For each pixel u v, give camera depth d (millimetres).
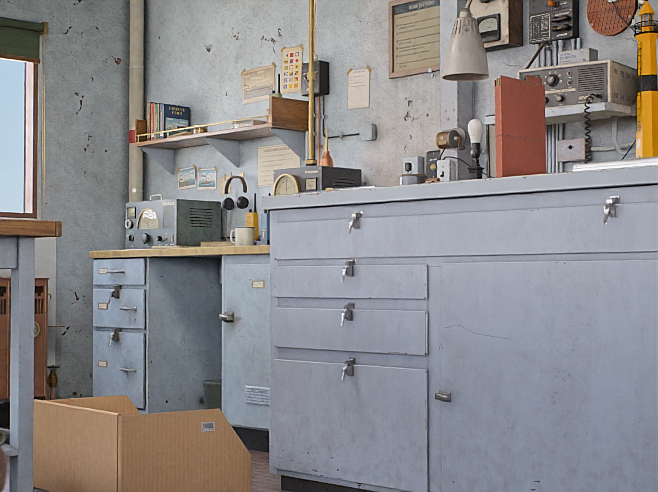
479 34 4288
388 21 5184
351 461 3820
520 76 4267
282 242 4081
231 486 3978
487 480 3416
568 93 4156
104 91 6406
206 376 5868
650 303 3048
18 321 2992
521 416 3334
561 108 4103
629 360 3089
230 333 5174
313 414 3953
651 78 3975
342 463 3850
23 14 6087
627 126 4334
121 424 3728
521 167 3457
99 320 5915
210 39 6115
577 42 4476
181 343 5769
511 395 3360
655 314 3037
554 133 4545
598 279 3161
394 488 3684
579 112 4050
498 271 3402
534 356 3306
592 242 3183
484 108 4814
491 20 4669
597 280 3163
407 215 3669
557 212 3266
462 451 3484
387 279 3722
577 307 3207
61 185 6217
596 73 4096
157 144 6090
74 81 6282
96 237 6354
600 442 3147
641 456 3058
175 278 5753
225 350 5219
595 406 3160
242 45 5928
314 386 3952
